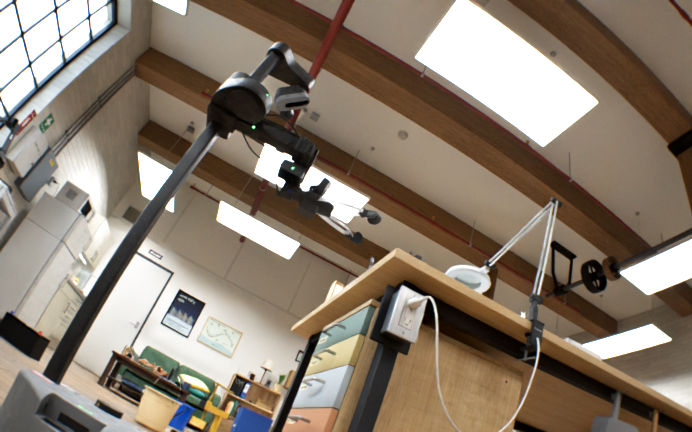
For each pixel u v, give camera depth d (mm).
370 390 819
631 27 2614
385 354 868
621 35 2708
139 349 5551
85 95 3766
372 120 4517
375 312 958
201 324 6120
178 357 5755
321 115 4709
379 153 4908
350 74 3687
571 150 3849
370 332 931
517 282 5514
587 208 4110
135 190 6548
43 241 3509
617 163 3725
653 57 2714
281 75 1399
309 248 7464
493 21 2253
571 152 3869
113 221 6169
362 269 7436
